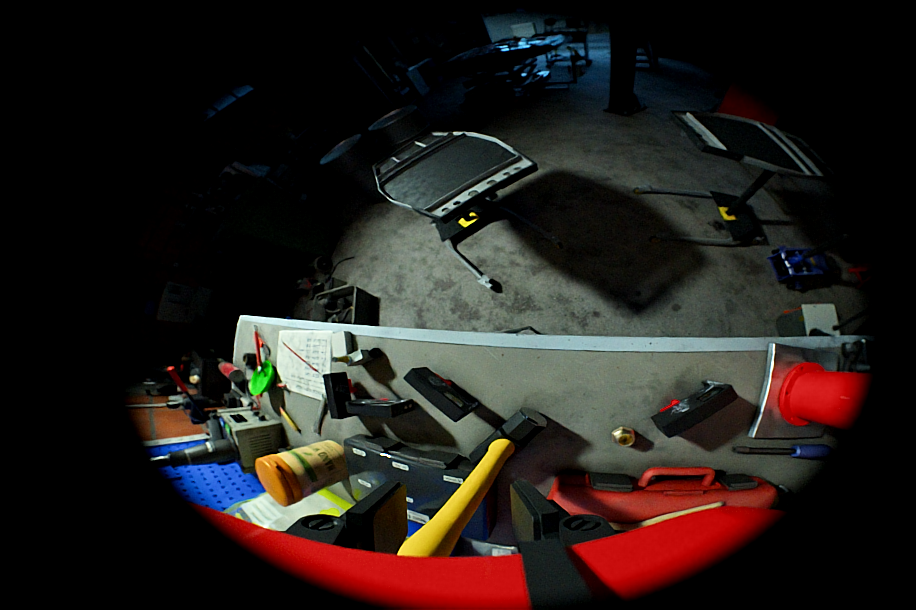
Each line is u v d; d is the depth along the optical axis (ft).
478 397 1.051
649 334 3.354
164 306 4.268
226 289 7.124
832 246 1.280
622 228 3.883
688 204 3.541
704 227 3.360
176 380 1.120
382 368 1.247
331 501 1.041
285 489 0.647
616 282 3.713
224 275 6.940
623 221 3.906
